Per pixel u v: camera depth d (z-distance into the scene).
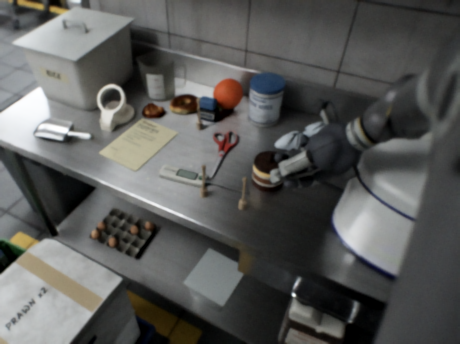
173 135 1.162
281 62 1.172
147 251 1.624
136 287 1.758
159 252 1.618
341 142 0.663
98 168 1.076
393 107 0.542
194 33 1.261
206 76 1.327
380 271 0.814
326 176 0.755
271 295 1.463
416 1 0.892
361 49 1.026
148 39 1.378
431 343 0.251
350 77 1.093
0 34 3.691
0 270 1.612
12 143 1.170
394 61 1.004
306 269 0.830
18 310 1.044
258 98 1.103
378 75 1.050
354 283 0.801
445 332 0.245
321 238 0.883
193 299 1.464
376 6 0.940
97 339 1.098
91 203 1.826
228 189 1.001
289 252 0.860
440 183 0.249
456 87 0.237
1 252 1.721
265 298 1.455
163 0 1.237
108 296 1.066
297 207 0.950
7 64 3.272
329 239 0.880
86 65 1.152
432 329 0.250
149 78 1.225
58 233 1.706
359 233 0.809
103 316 1.076
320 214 0.932
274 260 0.866
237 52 1.227
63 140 1.138
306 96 1.180
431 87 0.339
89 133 1.127
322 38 1.060
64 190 1.767
